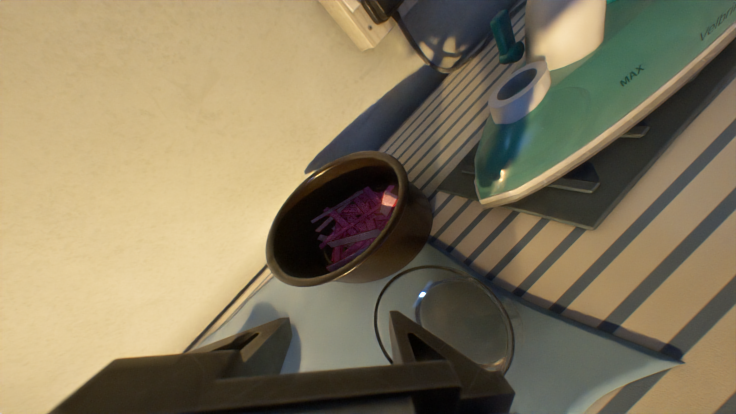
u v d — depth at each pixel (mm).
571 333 130
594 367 118
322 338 235
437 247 212
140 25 208
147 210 282
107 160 241
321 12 271
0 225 226
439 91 369
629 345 116
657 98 156
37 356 301
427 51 367
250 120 289
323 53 293
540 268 157
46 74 195
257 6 240
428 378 52
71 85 205
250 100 279
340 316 237
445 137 296
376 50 325
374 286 232
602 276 136
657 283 122
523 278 160
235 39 245
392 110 389
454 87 348
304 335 252
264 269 420
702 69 159
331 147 365
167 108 245
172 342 398
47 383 325
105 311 316
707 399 96
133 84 224
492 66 319
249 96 276
